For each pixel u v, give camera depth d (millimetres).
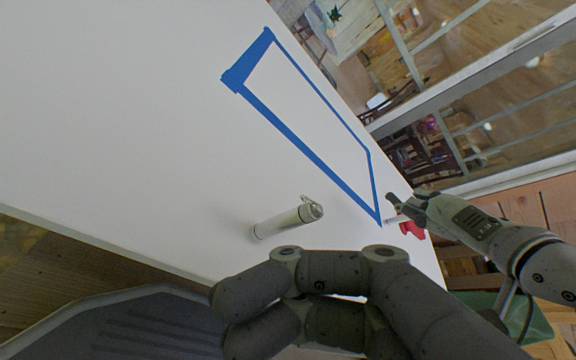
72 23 193
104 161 169
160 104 226
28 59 159
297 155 390
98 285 631
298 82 537
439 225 299
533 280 196
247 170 281
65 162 151
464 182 1277
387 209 656
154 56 245
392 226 626
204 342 549
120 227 160
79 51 188
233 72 346
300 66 596
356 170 592
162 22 275
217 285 67
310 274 72
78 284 603
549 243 208
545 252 196
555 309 2467
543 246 207
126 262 699
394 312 52
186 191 208
